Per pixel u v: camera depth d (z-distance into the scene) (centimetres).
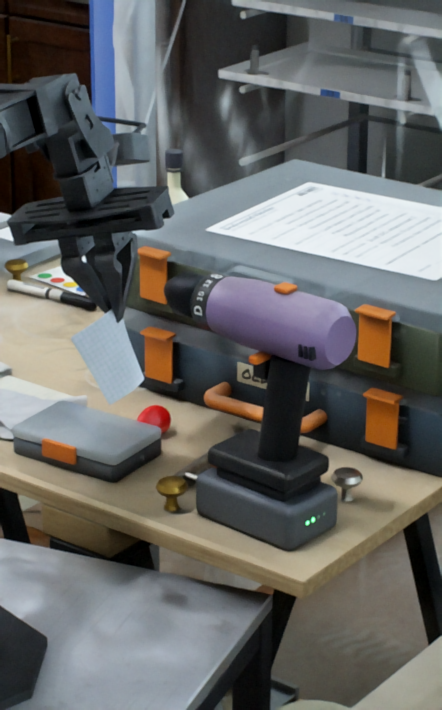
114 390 166.8
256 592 169.3
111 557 178.1
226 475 170.4
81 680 155.3
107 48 245.1
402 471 182.5
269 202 205.5
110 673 156.3
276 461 167.2
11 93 154.3
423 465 181.7
